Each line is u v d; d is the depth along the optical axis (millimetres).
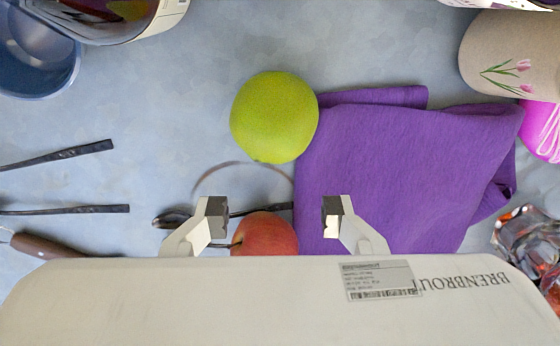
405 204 299
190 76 269
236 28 253
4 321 110
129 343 105
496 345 106
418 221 308
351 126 284
